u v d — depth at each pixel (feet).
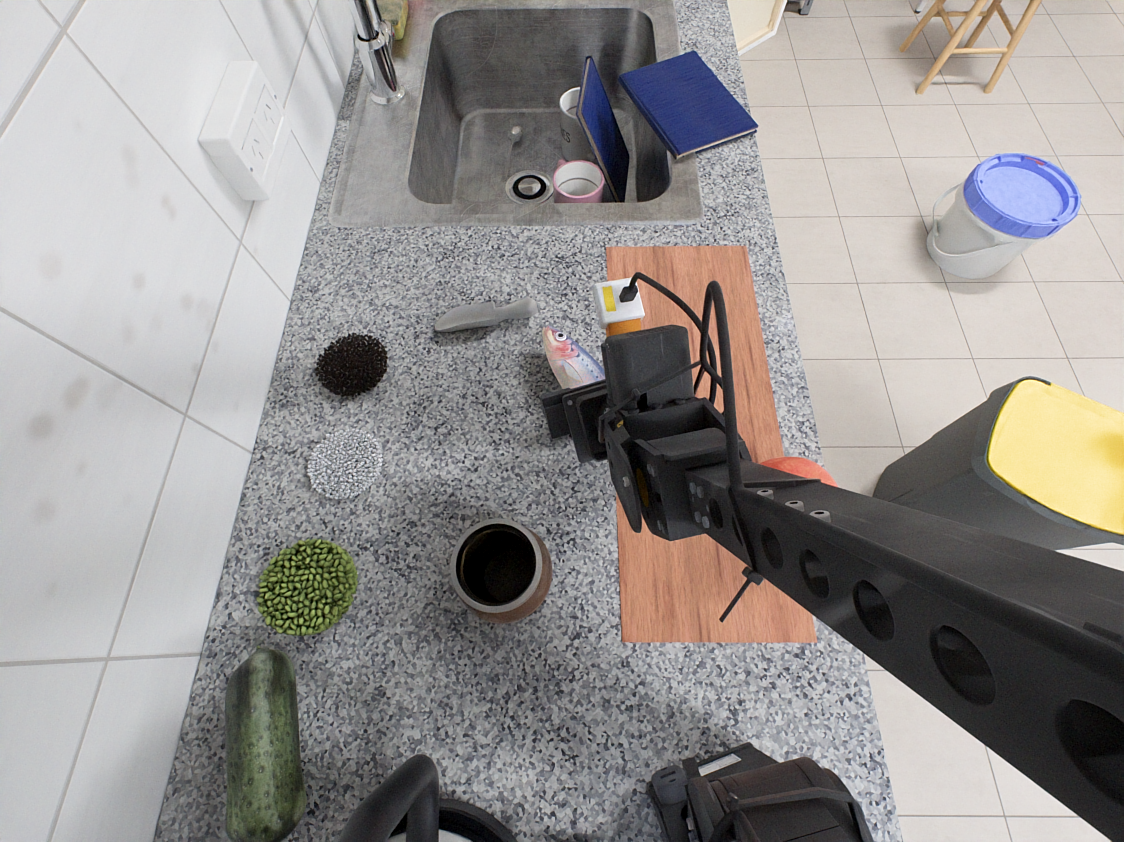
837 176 6.270
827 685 1.477
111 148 1.243
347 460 1.733
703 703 1.463
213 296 1.598
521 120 3.243
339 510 1.698
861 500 0.567
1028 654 0.296
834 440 4.916
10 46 1.019
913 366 5.221
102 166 1.219
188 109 1.496
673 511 0.918
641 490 1.084
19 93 1.035
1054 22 7.406
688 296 2.016
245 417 1.754
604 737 1.433
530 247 2.126
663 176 2.398
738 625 1.541
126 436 1.283
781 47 7.261
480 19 2.826
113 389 1.246
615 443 1.076
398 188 2.256
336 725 1.453
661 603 1.568
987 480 3.240
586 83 2.491
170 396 1.424
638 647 1.523
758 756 1.304
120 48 1.269
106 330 1.228
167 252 1.416
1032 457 3.200
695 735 1.432
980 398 5.070
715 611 1.557
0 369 0.999
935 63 6.531
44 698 1.080
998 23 7.413
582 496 1.706
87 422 1.179
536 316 1.991
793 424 1.799
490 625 1.552
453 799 1.375
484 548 1.583
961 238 5.337
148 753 1.346
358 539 1.660
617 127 2.892
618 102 3.224
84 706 1.169
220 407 1.628
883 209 6.052
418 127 2.451
